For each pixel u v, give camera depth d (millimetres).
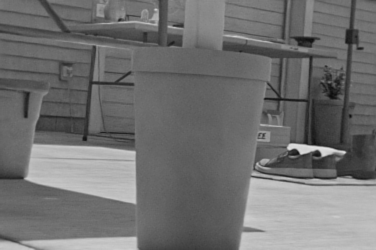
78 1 7555
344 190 3136
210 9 1476
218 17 1488
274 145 3945
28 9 7254
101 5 5915
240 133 1419
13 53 7183
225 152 1407
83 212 1915
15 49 7200
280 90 9451
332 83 9663
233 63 1390
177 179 1403
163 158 1410
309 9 9318
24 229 1594
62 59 7478
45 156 3847
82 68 7617
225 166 1411
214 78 1387
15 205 1951
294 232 1838
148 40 6064
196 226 1407
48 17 7385
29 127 2608
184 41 1484
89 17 7633
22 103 2578
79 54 7592
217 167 1404
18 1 7201
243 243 1621
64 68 7444
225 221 1424
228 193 1420
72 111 7571
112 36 5951
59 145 4985
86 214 1883
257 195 2666
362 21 9933
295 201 2558
